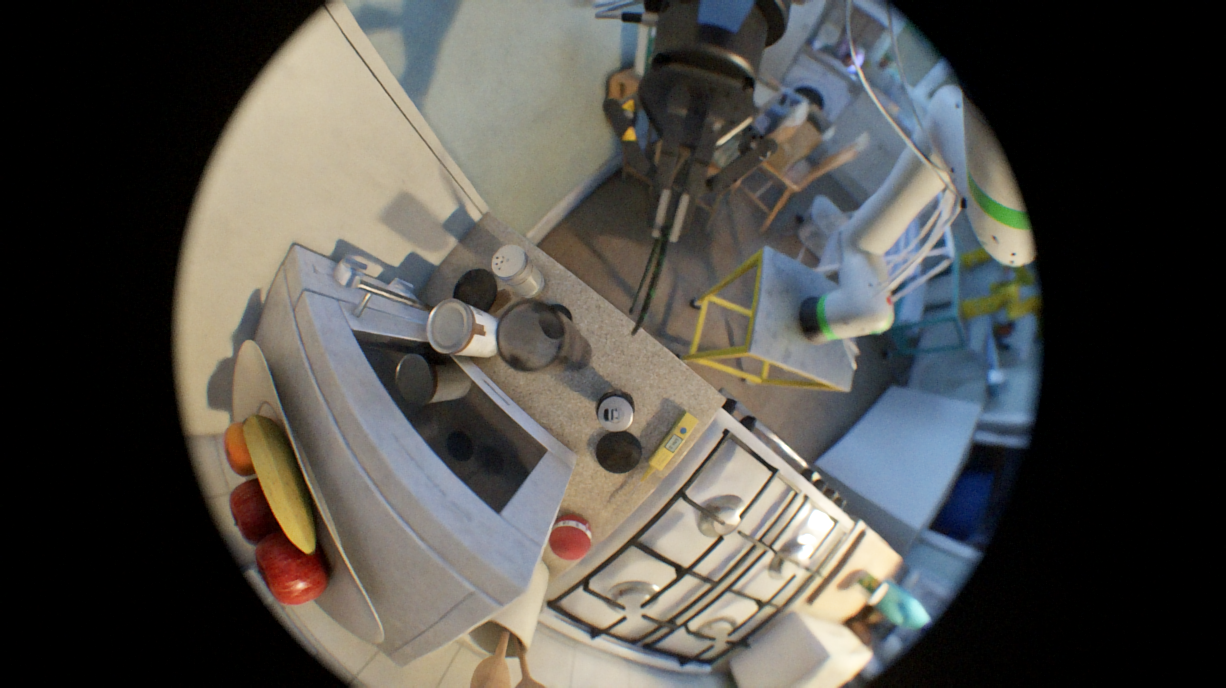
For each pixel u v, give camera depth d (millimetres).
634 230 1379
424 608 80
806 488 332
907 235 572
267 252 104
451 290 385
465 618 81
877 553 253
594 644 254
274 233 103
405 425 138
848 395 1207
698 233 1375
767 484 302
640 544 316
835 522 283
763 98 691
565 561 313
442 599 83
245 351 83
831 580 261
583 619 295
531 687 90
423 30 199
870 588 189
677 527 331
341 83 74
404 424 138
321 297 139
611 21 479
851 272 388
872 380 1215
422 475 115
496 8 254
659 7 69
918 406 808
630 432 349
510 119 627
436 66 305
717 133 109
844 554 284
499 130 632
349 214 186
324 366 109
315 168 112
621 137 127
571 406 355
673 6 58
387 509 94
